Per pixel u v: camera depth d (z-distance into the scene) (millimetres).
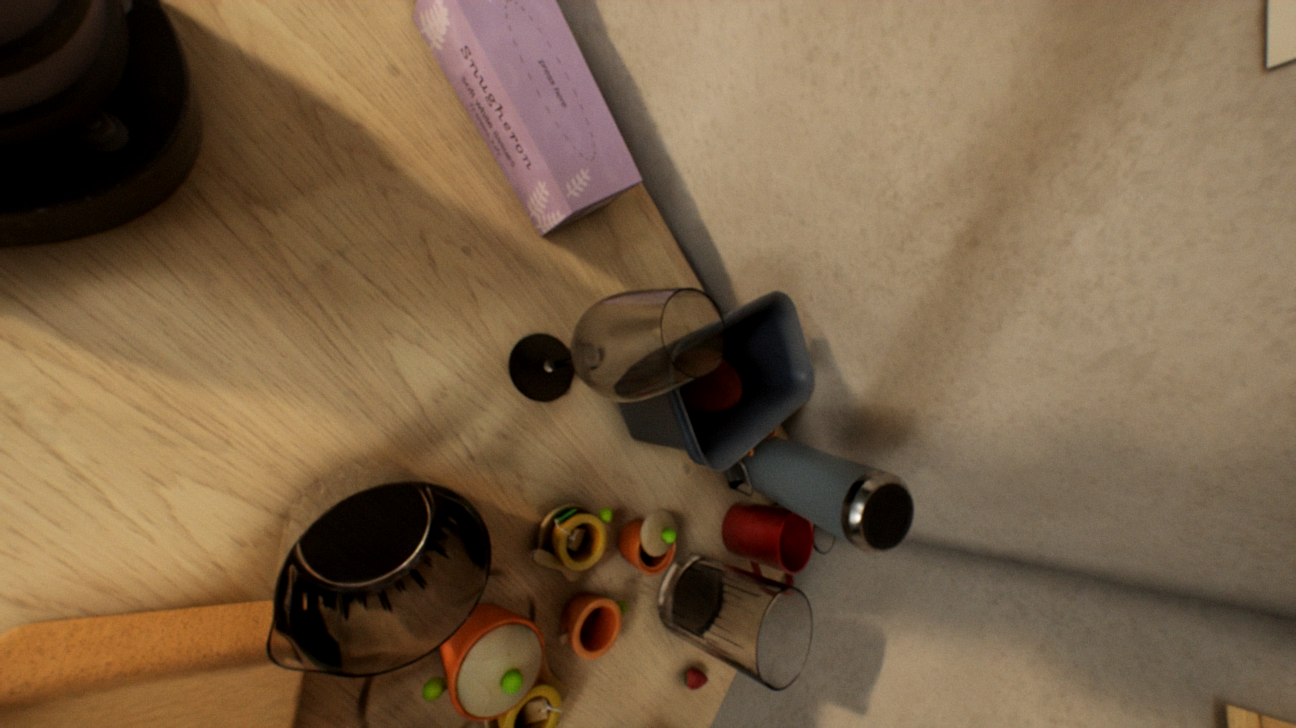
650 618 516
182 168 277
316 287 330
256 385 306
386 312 359
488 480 404
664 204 574
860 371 571
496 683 319
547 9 392
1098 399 427
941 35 324
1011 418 493
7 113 193
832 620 714
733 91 433
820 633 708
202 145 295
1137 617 524
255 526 302
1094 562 558
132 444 268
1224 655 465
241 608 284
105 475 261
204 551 285
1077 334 401
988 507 599
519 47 373
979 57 320
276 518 309
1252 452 384
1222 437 389
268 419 309
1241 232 303
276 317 315
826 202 452
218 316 295
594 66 501
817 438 710
